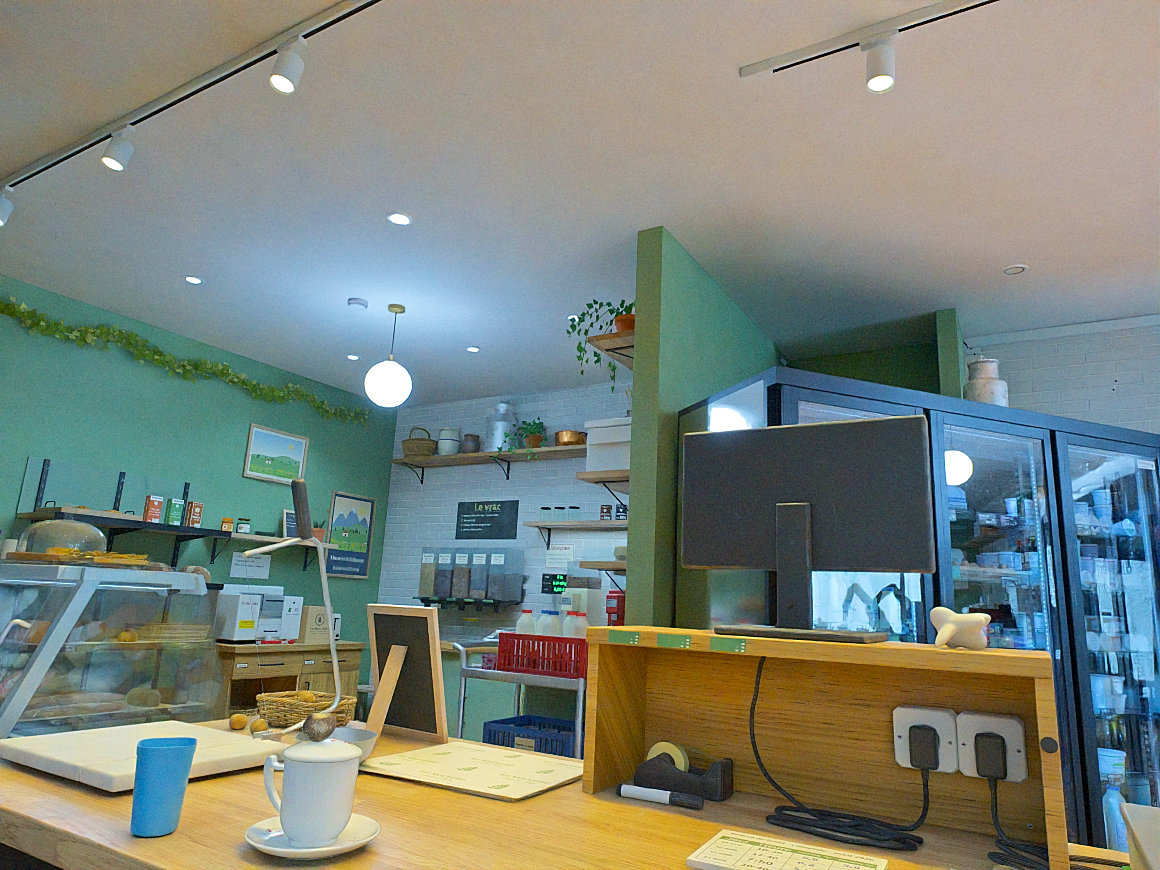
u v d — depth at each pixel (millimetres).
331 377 5705
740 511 1192
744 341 4051
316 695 1706
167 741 924
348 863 807
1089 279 3506
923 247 3279
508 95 2419
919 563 1044
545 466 5624
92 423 4393
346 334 4737
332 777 839
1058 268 3413
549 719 3072
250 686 5057
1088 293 3654
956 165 2677
